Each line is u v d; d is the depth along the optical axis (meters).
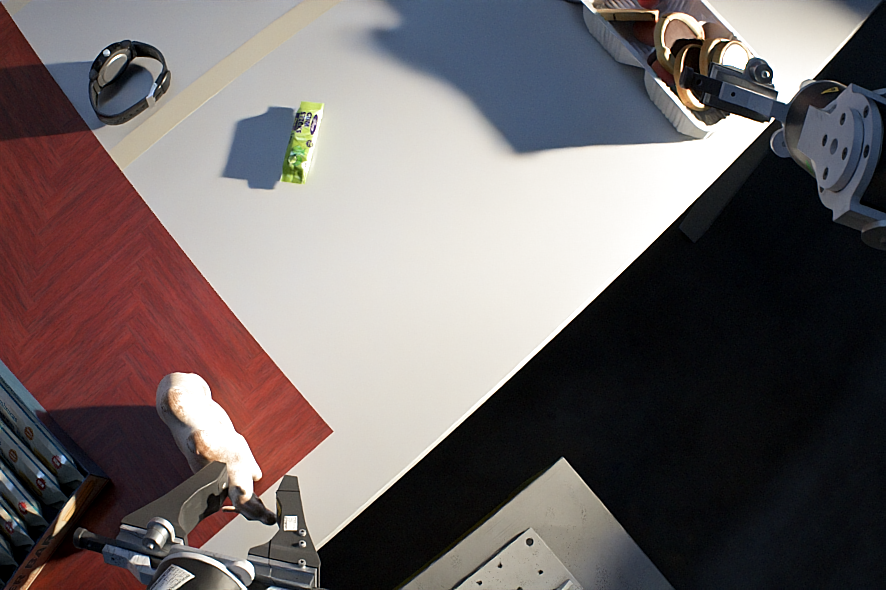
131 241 0.607
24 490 0.511
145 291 0.593
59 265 0.601
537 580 0.839
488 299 0.592
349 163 0.627
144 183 0.624
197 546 0.534
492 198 0.617
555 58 0.659
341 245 0.606
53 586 0.521
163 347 0.580
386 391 0.571
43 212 0.616
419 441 0.560
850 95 0.318
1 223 0.613
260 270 0.600
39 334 0.583
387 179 0.623
